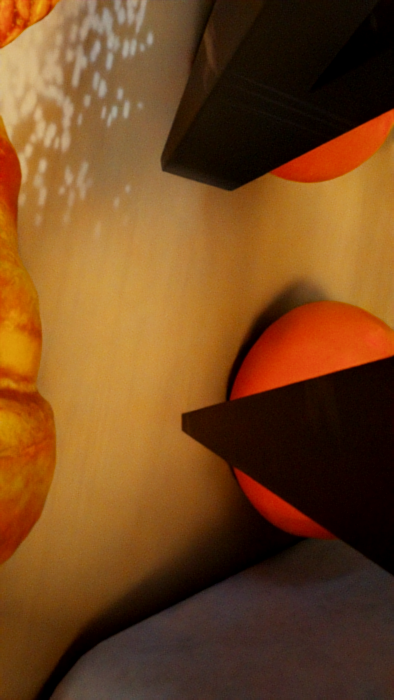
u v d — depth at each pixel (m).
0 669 0.191
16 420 0.134
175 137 0.086
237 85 0.078
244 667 0.199
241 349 0.270
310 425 0.056
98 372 0.212
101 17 0.205
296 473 0.057
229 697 0.184
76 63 0.199
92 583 0.216
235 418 0.067
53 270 0.197
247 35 0.072
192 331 0.246
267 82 0.078
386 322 0.371
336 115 0.085
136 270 0.223
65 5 0.194
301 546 0.292
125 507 0.225
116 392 0.219
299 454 0.057
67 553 0.207
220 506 0.265
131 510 0.227
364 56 0.078
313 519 0.054
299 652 0.208
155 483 0.236
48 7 0.170
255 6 0.071
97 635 0.219
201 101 0.080
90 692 0.192
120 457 0.222
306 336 0.249
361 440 0.051
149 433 0.232
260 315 0.278
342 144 0.226
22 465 0.133
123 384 0.221
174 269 0.237
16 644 0.194
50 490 0.201
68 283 0.201
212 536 0.262
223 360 0.261
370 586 0.256
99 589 0.218
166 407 0.238
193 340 0.247
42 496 0.141
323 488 0.054
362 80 0.080
